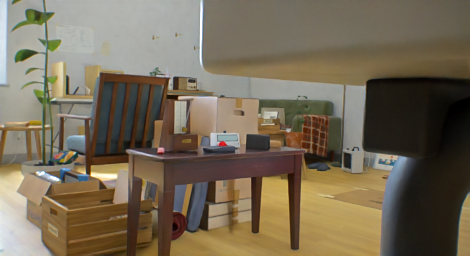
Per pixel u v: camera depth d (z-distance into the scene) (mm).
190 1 5916
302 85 5920
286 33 98
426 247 127
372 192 3565
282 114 5305
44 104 2740
